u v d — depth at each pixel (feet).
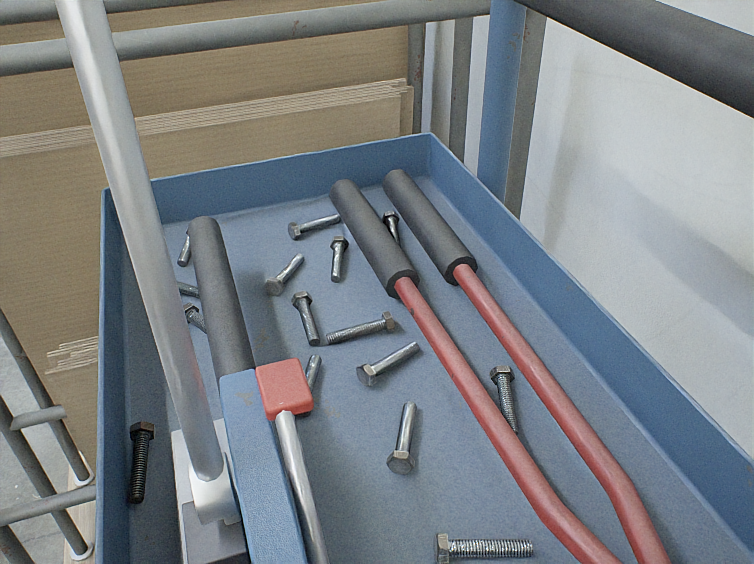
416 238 1.555
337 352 1.280
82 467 3.831
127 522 0.982
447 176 1.713
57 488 4.138
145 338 1.329
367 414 1.150
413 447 1.090
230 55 2.794
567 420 1.040
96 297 2.623
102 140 0.604
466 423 1.128
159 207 1.638
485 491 1.018
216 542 0.858
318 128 2.446
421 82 3.066
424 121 3.519
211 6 2.641
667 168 1.802
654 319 2.002
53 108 2.700
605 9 1.022
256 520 0.758
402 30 2.974
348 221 1.561
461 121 2.660
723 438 0.926
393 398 1.179
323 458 1.077
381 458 1.073
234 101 2.933
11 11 1.931
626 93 1.897
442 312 1.369
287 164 1.683
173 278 0.694
